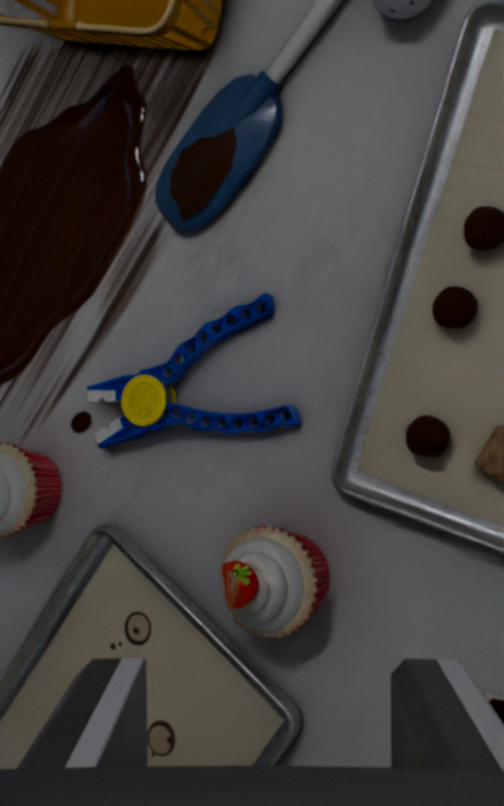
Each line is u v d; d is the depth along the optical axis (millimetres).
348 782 69
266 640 661
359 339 636
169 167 699
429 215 612
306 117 661
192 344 690
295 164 663
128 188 728
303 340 656
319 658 642
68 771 71
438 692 119
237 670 666
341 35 651
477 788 68
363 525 630
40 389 765
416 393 611
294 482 655
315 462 648
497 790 68
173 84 713
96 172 743
